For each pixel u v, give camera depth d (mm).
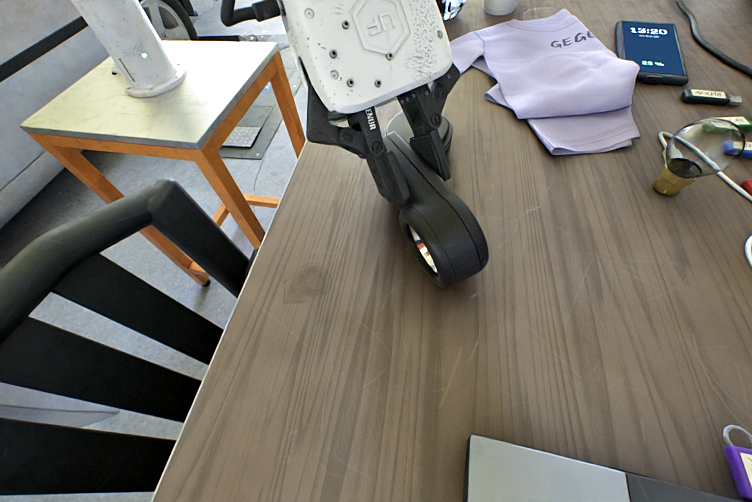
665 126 354
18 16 1160
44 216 1473
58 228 262
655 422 203
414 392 226
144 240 1332
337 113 239
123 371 306
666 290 250
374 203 330
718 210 287
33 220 1465
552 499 171
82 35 1371
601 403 212
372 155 229
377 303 267
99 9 527
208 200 1431
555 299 255
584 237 284
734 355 220
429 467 201
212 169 584
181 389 360
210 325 397
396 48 205
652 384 215
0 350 232
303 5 185
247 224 718
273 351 252
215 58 704
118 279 305
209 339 394
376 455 207
